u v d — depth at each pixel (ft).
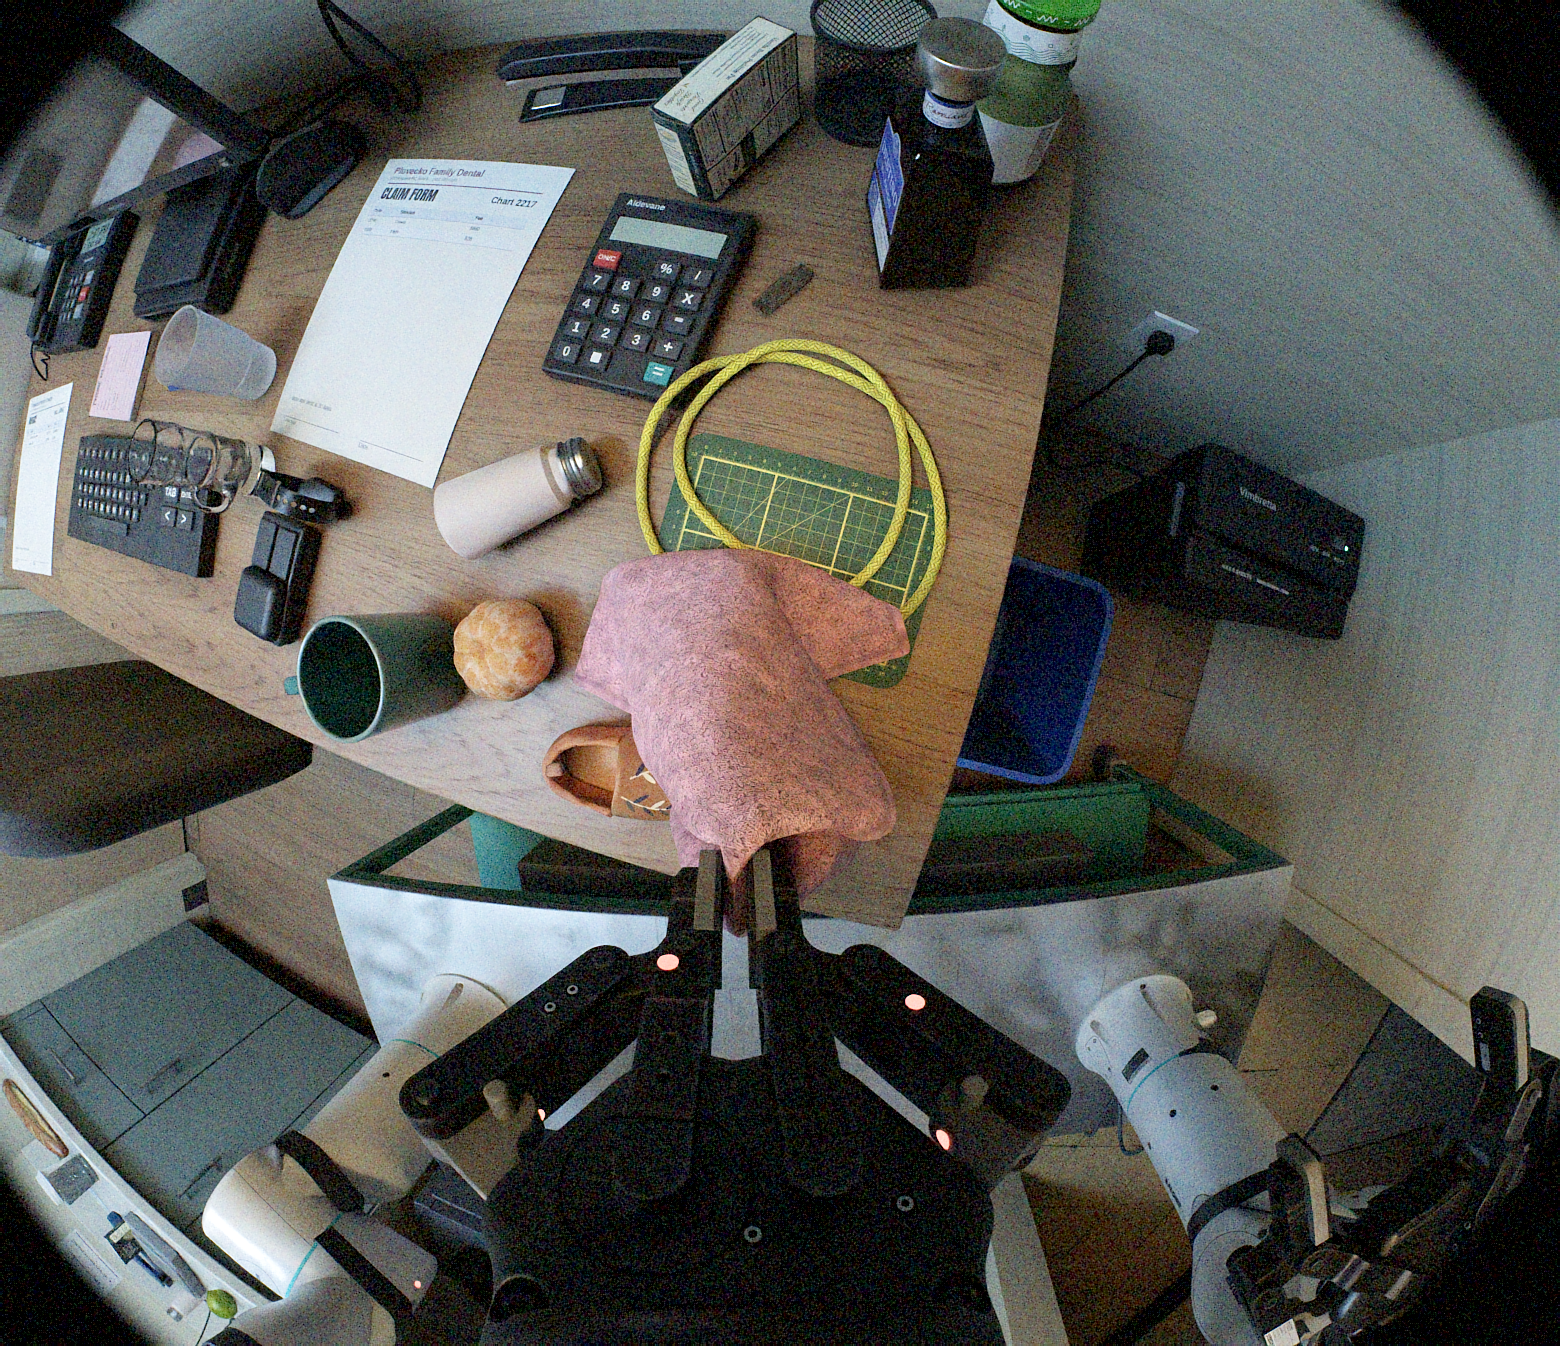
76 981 2.767
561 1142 0.254
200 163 0.775
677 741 0.698
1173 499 2.270
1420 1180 0.261
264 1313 0.586
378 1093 1.418
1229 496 2.085
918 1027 0.339
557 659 1.297
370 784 4.122
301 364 1.279
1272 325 1.589
